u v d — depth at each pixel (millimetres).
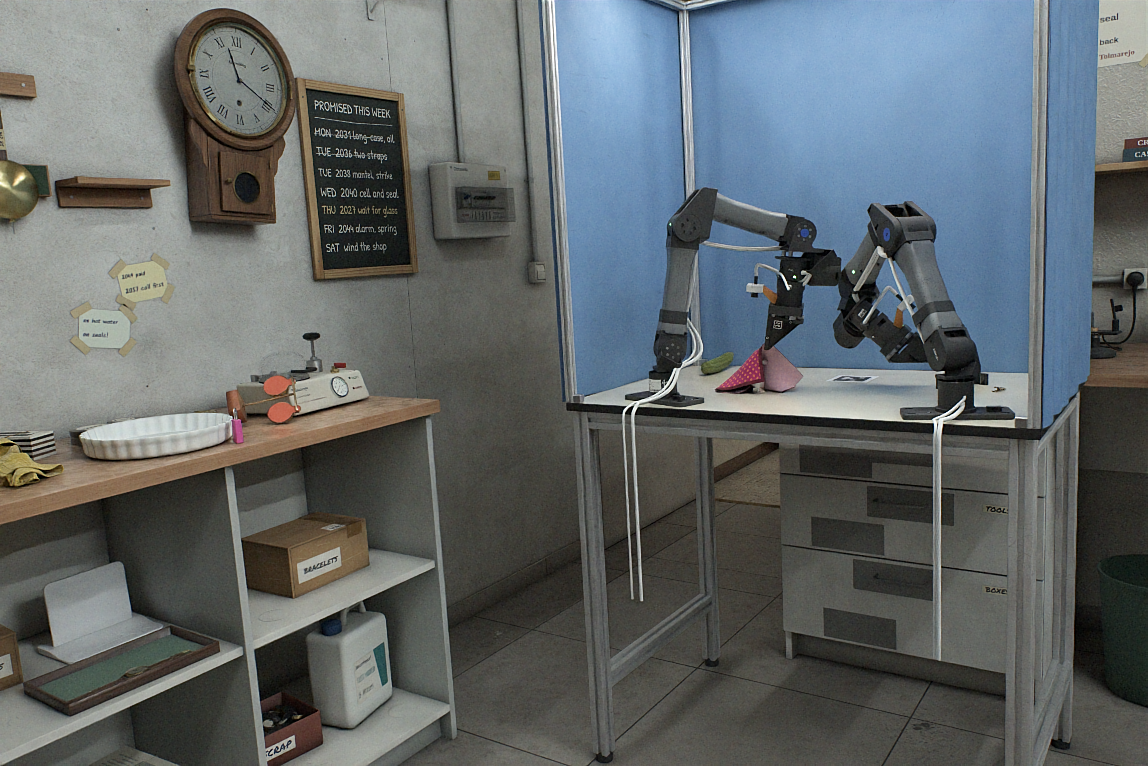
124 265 2079
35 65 1908
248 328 2358
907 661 2512
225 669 1858
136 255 2103
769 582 3272
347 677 2186
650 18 2314
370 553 2343
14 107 1877
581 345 2119
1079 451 2665
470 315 3072
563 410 3543
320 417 2046
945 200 2137
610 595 3238
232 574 1791
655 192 2370
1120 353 2369
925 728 2249
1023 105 2010
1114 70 2500
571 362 2041
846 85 2227
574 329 2095
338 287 2598
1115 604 2301
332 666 2190
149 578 1972
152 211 2131
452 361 3006
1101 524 2691
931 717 2299
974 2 2035
